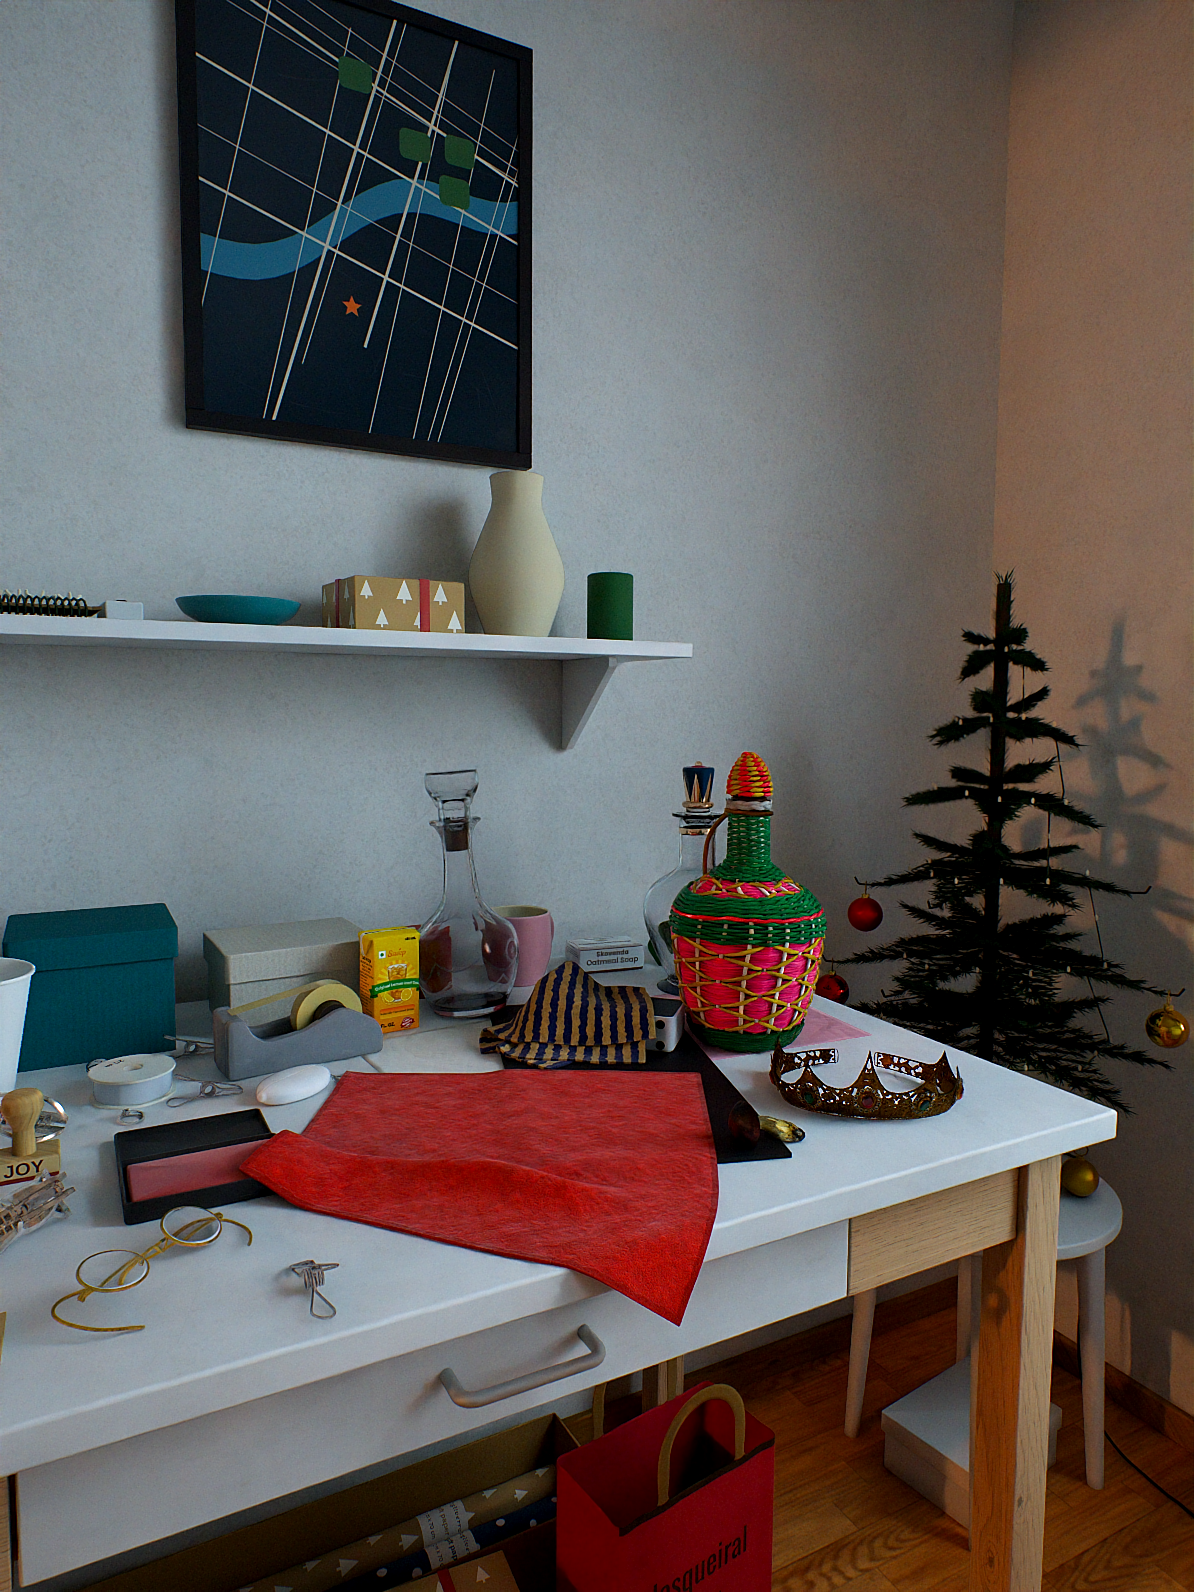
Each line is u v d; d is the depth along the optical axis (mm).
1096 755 1595
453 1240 647
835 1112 852
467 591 1311
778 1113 860
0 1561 518
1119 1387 1580
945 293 1662
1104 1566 1286
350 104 1181
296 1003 980
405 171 1217
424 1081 920
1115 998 1580
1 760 1079
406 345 1234
